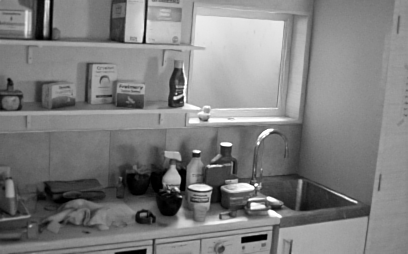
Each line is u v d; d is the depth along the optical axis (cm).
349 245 311.0
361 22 315.5
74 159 299.6
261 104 365.0
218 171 297.1
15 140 283.9
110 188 310.2
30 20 259.3
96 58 296.1
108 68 291.9
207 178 295.0
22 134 284.9
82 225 254.7
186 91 322.7
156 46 282.6
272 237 292.5
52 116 291.2
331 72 338.1
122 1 277.9
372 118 310.6
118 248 253.1
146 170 303.9
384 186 315.0
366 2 311.6
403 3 297.2
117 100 286.7
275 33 360.0
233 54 349.4
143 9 278.8
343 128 330.5
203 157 334.2
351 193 325.9
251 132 345.8
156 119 317.6
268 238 288.7
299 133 362.0
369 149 313.1
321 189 343.1
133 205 286.3
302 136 362.9
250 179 317.1
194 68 339.4
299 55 356.4
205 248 272.9
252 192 295.3
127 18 276.3
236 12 341.8
